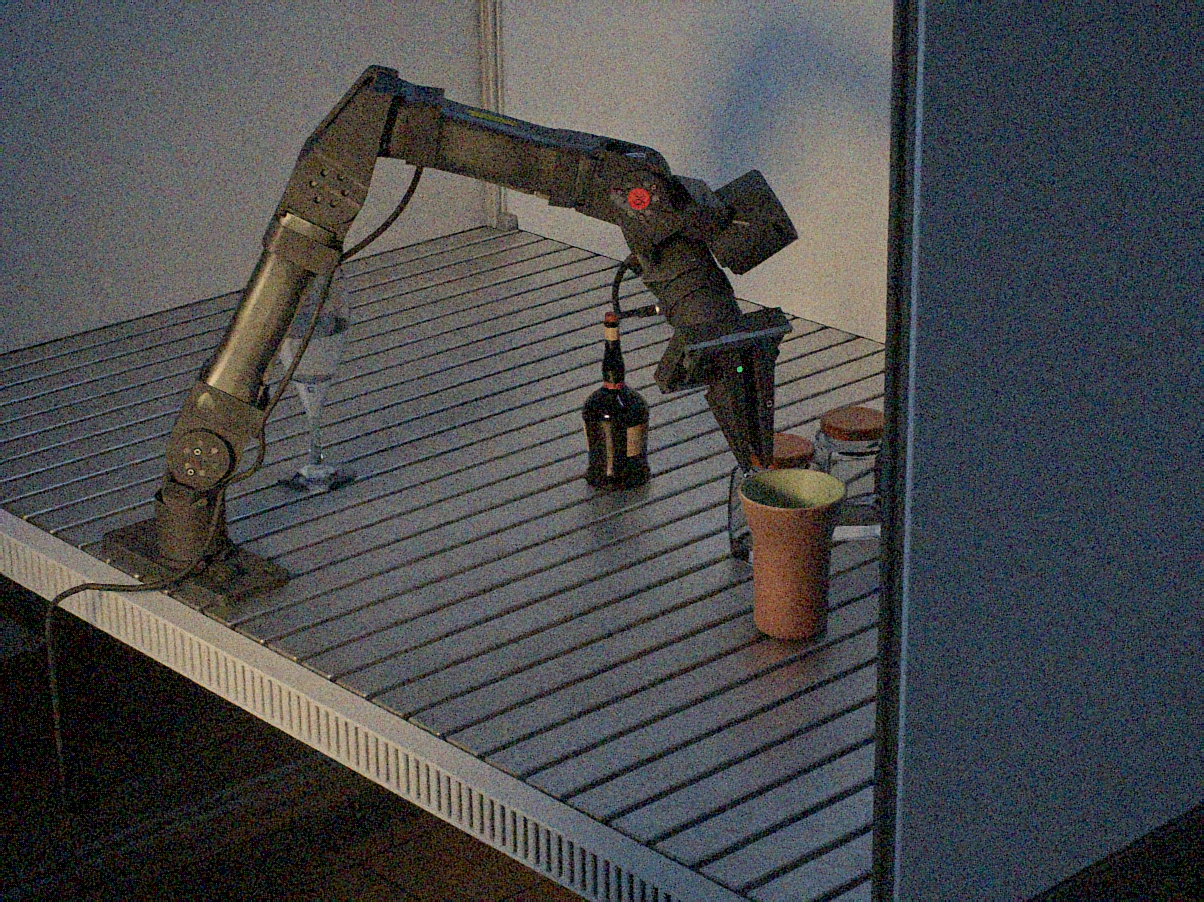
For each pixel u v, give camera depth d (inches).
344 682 86.93
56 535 98.82
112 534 97.17
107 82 116.46
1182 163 70.00
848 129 114.53
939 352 65.33
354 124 88.44
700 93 120.57
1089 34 66.04
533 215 131.23
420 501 100.73
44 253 116.58
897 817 69.35
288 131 123.55
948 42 62.63
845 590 92.95
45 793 148.94
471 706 85.26
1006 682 70.71
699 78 120.37
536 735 83.89
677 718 84.33
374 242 128.59
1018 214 66.00
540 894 138.49
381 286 124.35
